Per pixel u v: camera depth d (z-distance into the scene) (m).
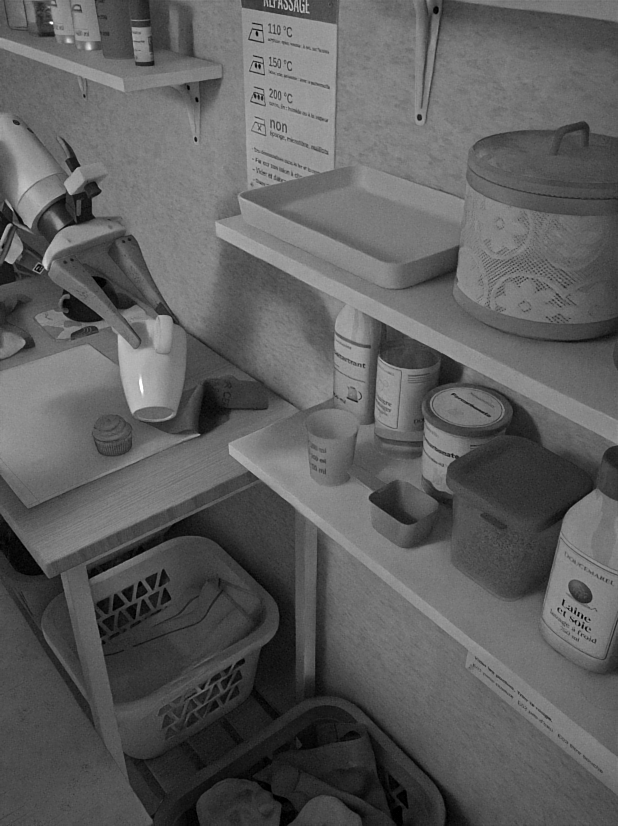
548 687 0.782
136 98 1.478
